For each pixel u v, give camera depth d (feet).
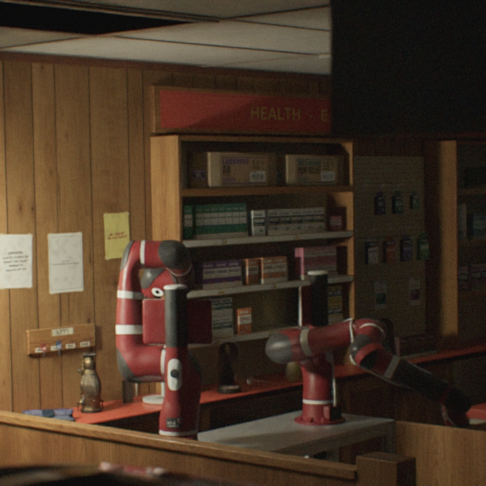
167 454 15.267
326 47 18.121
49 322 18.539
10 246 18.003
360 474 13.447
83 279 18.963
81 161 18.873
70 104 18.698
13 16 14.006
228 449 14.625
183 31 15.924
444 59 2.994
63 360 18.741
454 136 25.400
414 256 24.631
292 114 21.978
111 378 19.402
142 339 16.611
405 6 3.054
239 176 20.485
